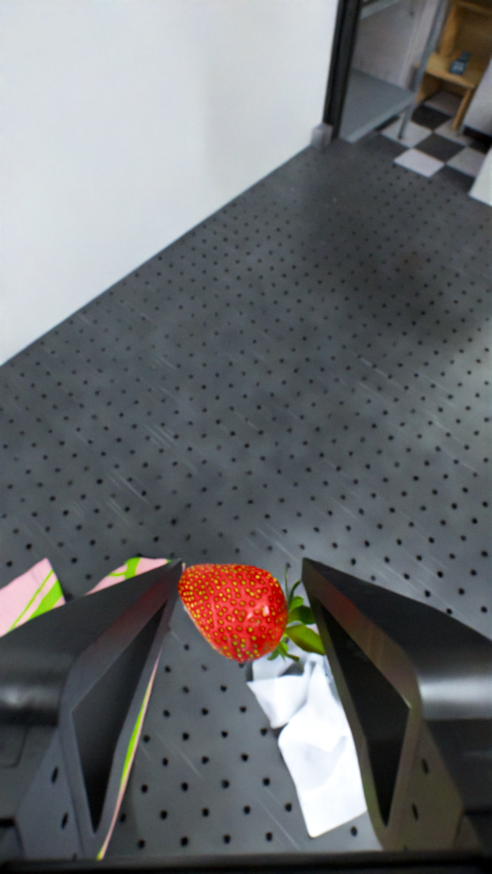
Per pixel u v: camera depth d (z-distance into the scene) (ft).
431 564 1.215
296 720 0.935
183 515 1.298
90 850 0.235
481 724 0.195
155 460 1.386
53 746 0.189
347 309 1.677
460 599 1.170
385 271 1.773
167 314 1.684
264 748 1.022
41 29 1.031
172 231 1.841
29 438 1.434
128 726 0.292
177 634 1.143
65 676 0.199
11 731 0.190
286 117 1.943
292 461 1.375
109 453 1.401
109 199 1.491
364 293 1.716
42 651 0.213
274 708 0.971
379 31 7.024
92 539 1.268
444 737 0.189
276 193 2.034
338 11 1.749
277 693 0.967
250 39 1.519
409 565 1.215
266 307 1.691
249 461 1.378
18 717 0.192
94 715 0.288
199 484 1.344
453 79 6.851
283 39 1.637
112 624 0.255
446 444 1.393
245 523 1.282
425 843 0.195
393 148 7.184
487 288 1.716
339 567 1.217
